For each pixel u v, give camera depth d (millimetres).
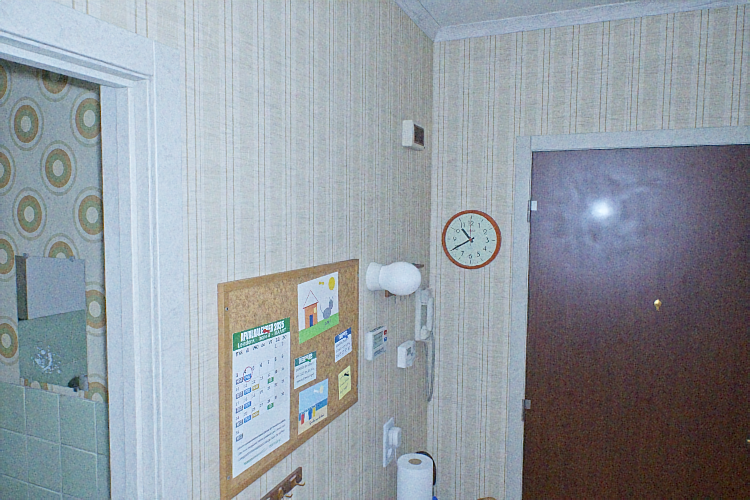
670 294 1933
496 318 2191
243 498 1114
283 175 1209
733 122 1824
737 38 1805
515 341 2154
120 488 920
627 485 2031
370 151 1659
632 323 1989
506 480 2217
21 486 1638
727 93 1826
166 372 884
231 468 1056
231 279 1051
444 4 1931
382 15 1708
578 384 2079
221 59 999
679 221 1908
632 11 1913
